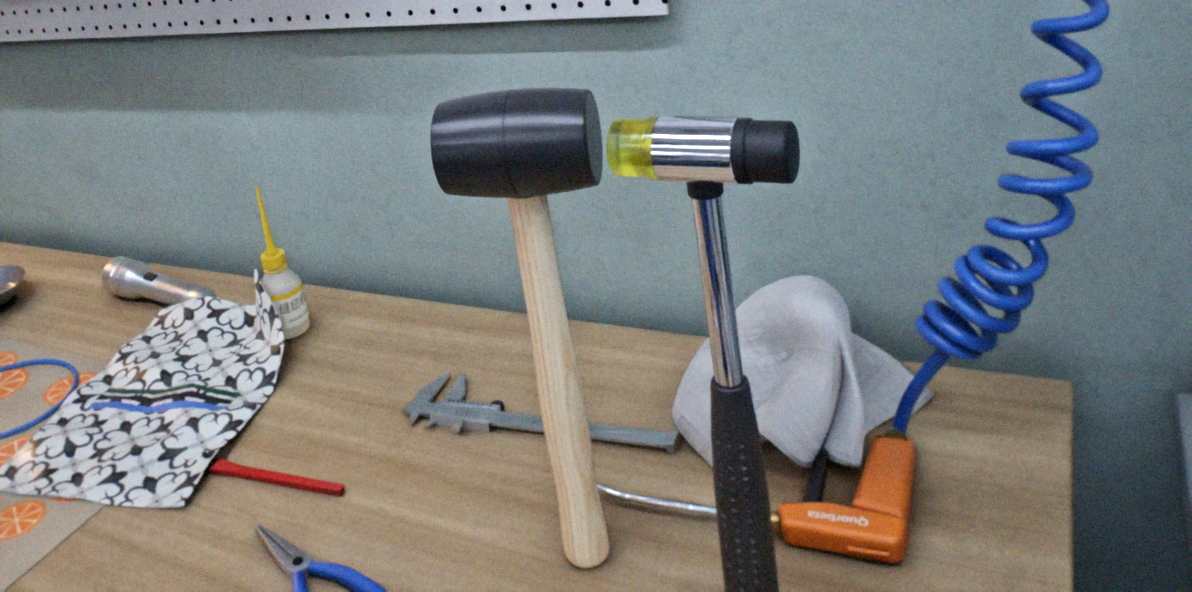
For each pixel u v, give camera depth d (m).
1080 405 0.776
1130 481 0.771
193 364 1.013
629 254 0.951
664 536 0.680
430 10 0.966
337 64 1.074
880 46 0.786
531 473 0.768
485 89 0.986
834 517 0.639
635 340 0.922
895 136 0.797
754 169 0.506
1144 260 0.727
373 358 0.972
